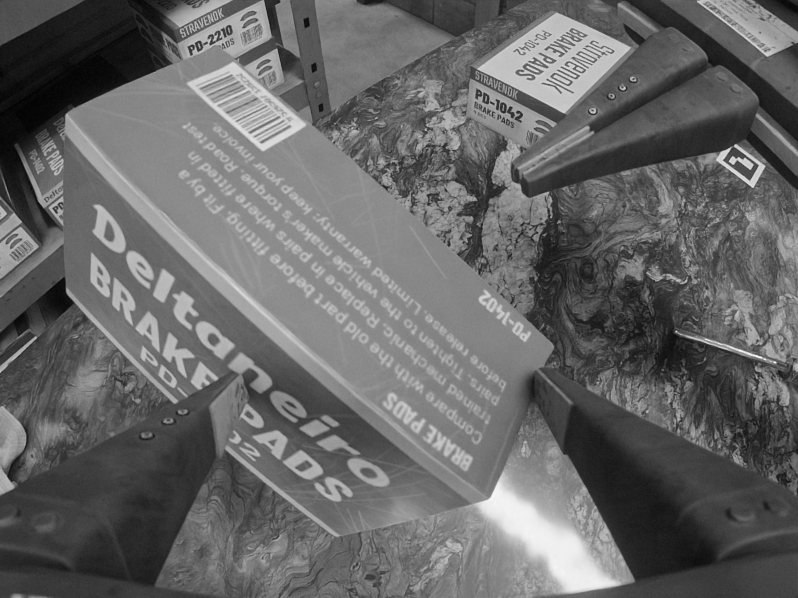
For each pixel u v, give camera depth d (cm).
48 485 7.0
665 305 46.7
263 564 35.7
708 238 50.7
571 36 56.8
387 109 60.3
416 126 58.7
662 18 18.9
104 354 44.4
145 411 41.7
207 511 37.6
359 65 195.3
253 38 59.0
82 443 39.9
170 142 12.9
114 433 40.6
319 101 72.6
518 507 37.9
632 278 48.2
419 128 58.5
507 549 36.3
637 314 46.2
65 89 71.6
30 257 54.1
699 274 48.4
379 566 35.8
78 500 6.7
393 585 35.0
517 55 54.2
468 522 37.5
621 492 9.2
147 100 13.0
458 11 193.9
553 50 55.0
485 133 58.1
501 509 37.9
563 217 51.9
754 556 5.0
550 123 51.6
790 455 38.5
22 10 34.6
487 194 53.4
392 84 62.8
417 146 57.0
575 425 12.0
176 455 9.7
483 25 70.2
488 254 49.6
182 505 9.7
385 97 61.4
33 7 35.1
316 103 72.4
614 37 69.9
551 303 46.9
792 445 39.0
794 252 49.9
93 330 45.7
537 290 47.6
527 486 38.8
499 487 38.8
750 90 15.7
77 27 72.4
